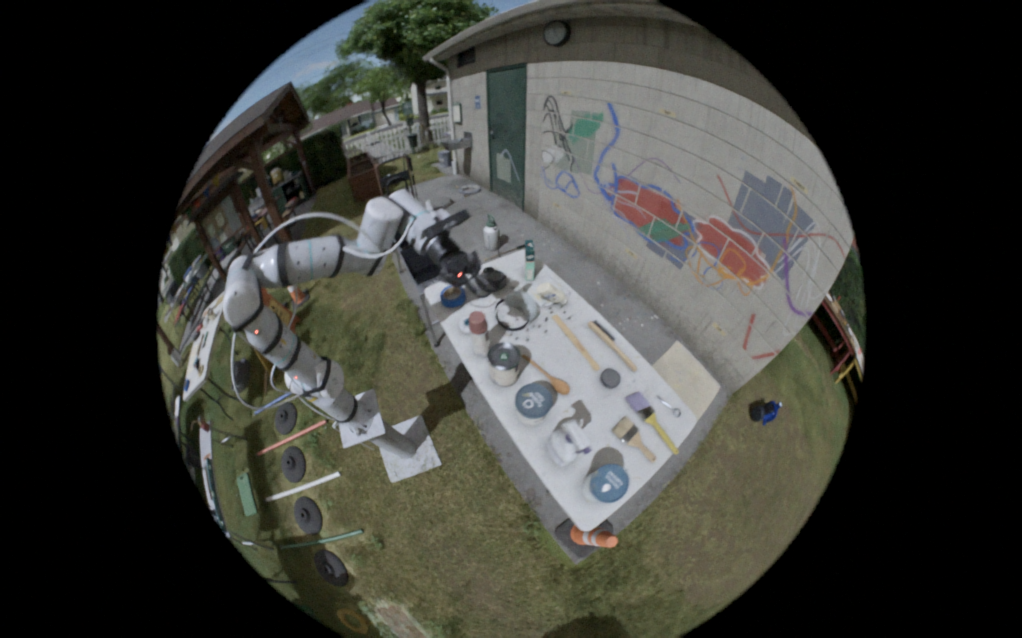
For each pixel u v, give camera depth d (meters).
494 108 2.535
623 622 0.566
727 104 0.631
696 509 1.031
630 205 1.809
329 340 1.894
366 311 2.113
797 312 0.836
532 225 2.986
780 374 1.544
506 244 2.712
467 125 3.257
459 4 1.959
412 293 2.245
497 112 2.541
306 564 0.673
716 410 1.465
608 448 0.733
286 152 3.491
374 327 1.984
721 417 1.411
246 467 1.004
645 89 1.040
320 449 1.296
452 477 1.299
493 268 1.202
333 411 0.716
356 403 0.834
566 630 0.597
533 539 1.060
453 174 4.407
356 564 0.820
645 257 1.936
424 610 0.682
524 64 1.674
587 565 0.923
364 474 1.239
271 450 1.196
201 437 0.635
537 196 2.820
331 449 1.321
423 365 1.785
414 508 1.143
